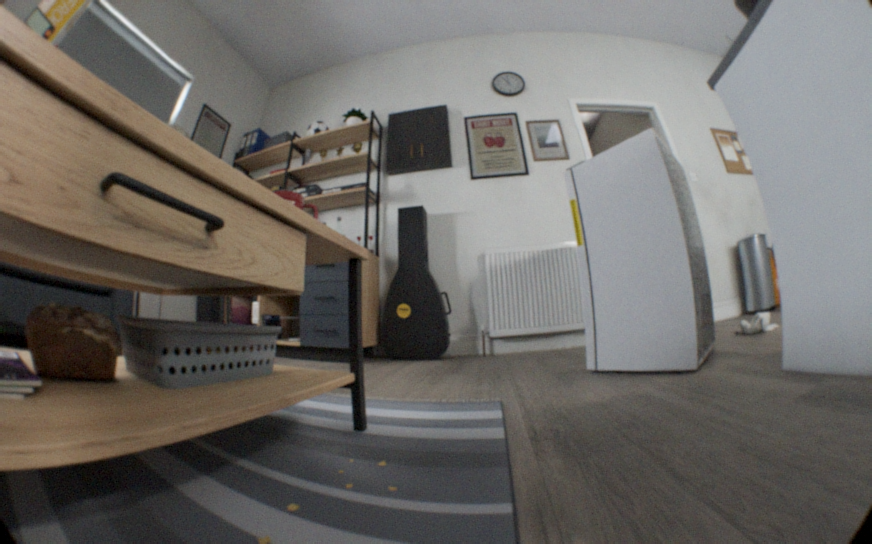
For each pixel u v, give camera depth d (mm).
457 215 2171
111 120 122
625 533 170
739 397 356
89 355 200
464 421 627
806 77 181
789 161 323
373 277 2041
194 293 488
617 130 3339
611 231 968
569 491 285
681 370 669
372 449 473
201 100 1971
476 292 2028
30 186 59
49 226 80
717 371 569
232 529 179
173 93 1670
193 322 514
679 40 2025
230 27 1964
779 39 211
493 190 2159
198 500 206
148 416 176
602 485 277
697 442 285
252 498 252
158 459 256
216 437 410
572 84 2230
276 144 2395
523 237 2043
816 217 259
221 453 353
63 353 158
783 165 347
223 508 210
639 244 862
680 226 724
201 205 243
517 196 2114
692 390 510
